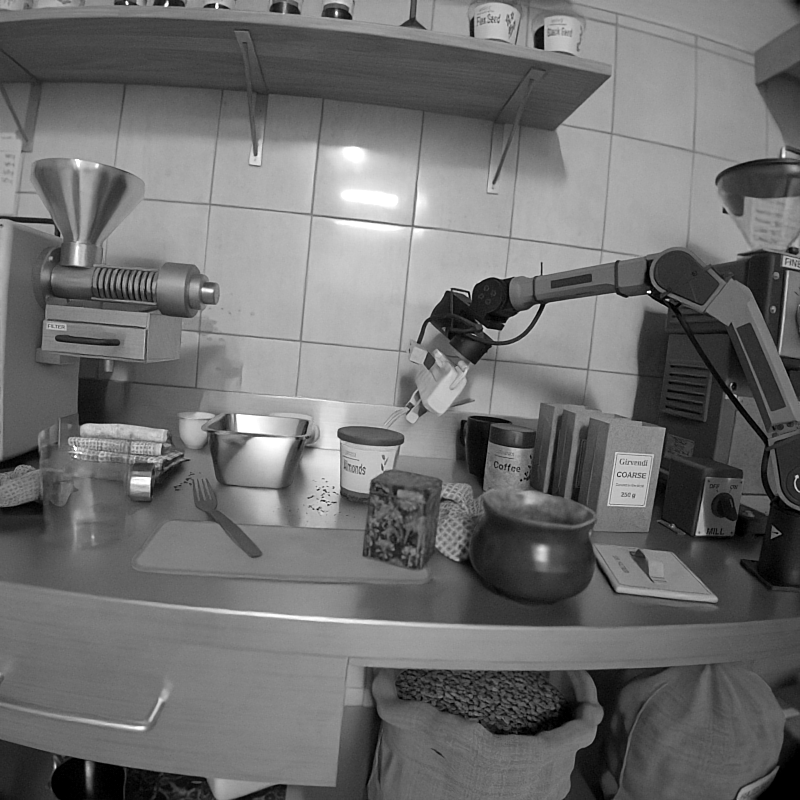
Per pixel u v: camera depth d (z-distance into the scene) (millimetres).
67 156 924
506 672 797
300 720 424
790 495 488
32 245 648
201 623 385
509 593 434
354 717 1004
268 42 754
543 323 1012
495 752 551
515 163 981
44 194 644
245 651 415
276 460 686
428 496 482
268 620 388
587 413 775
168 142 935
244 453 680
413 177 971
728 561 567
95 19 690
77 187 633
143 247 950
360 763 878
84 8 681
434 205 978
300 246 969
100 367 964
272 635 389
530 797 589
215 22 702
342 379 996
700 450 787
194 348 973
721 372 755
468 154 973
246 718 421
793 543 490
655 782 670
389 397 1005
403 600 431
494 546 438
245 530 542
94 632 381
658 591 466
